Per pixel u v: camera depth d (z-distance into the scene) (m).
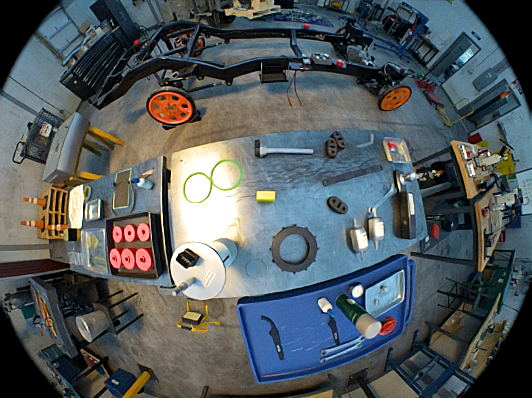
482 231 0.385
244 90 1.604
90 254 0.418
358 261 0.436
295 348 0.399
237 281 0.429
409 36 1.438
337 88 1.640
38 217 0.903
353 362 0.967
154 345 1.011
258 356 0.392
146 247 0.427
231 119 1.513
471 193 0.493
